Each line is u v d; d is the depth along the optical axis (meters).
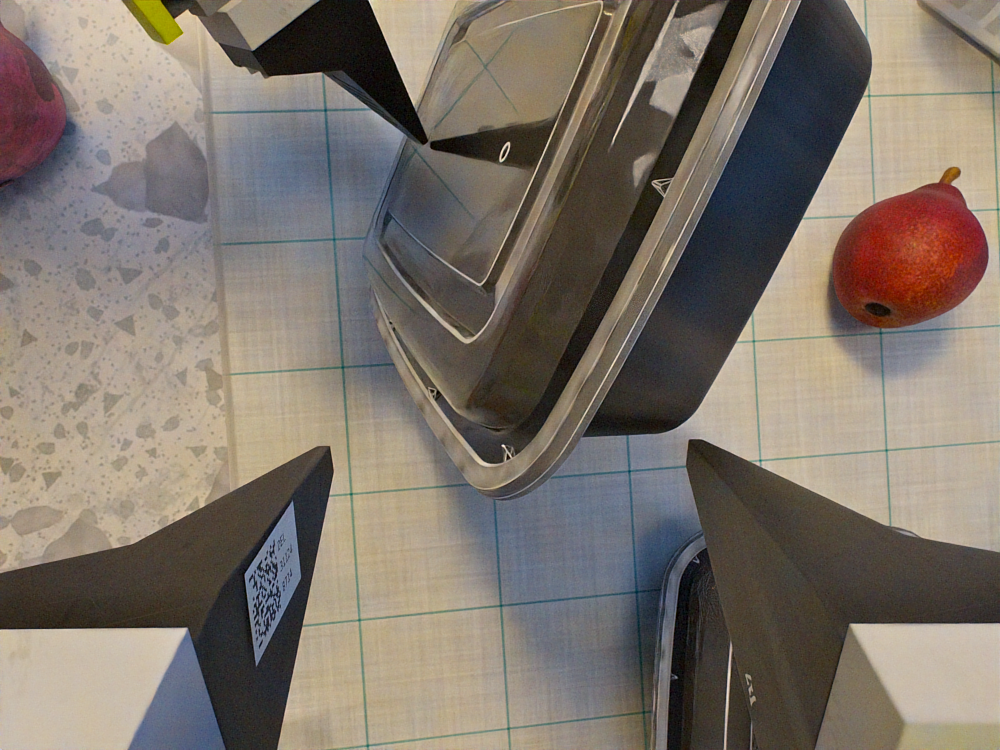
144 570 0.089
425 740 0.382
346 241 0.373
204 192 0.367
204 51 0.364
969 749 0.064
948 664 0.067
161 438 0.366
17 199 0.357
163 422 0.366
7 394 0.358
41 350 0.359
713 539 0.118
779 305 0.400
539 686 0.388
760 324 0.399
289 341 0.371
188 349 0.367
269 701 0.099
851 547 0.089
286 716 0.373
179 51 0.364
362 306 0.375
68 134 0.359
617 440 0.391
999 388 0.415
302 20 0.201
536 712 0.388
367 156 0.374
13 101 0.302
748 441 0.399
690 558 0.347
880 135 0.405
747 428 0.399
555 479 0.387
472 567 0.383
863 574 0.082
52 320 0.360
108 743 0.064
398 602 0.379
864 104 0.403
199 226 0.367
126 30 0.361
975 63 0.410
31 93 0.308
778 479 0.112
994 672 0.066
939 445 0.412
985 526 0.415
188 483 0.368
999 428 0.415
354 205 0.373
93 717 0.066
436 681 0.382
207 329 0.368
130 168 0.362
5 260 0.357
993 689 0.065
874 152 0.404
